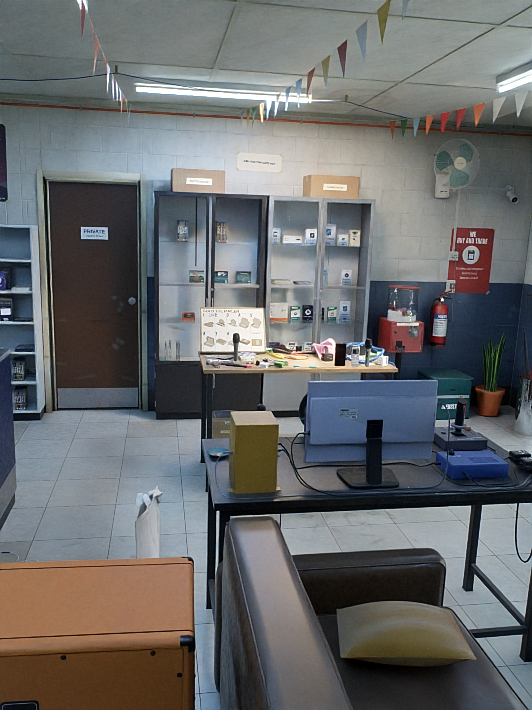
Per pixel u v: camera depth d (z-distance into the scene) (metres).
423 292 5.769
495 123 5.490
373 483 2.258
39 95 4.894
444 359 5.943
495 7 2.669
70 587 1.603
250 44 3.331
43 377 5.339
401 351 5.432
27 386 5.359
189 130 5.149
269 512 2.165
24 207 5.071
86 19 3.003
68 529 3.411
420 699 1.669
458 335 5.914
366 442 2.279
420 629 1.737
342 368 3.899
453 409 5.618
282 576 1.598
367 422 2.255
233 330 4.222
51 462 4.341
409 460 2.543
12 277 5.154
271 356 4.189
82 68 3.978
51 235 5.220
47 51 3.600
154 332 5.450
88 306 5.389
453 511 3.781
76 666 1.399
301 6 2.732
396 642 1.706
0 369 3.333
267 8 2.771
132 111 5.027
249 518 1.918
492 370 5.688
